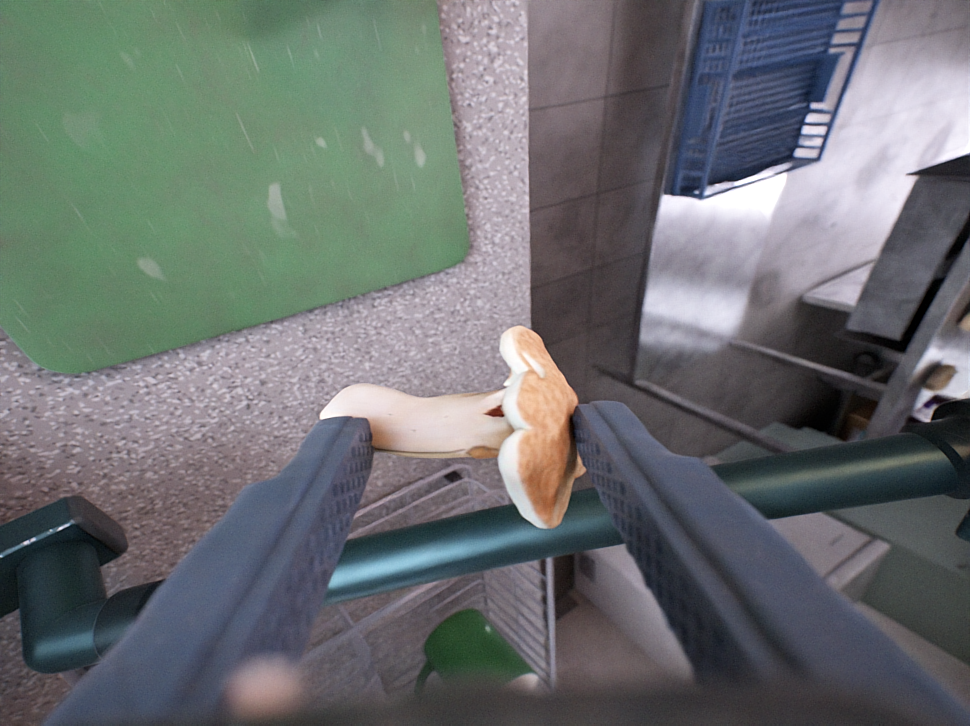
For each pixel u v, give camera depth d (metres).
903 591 2.841
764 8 1.462
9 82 0.248
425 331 0.448
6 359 0.305
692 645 0.071
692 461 0.098
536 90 1.450
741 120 1.622
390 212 0.366
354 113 0.325
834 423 3.611
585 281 1.930
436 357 0.469
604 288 2.008
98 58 0.259
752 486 0.209
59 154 0.266
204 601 0.070
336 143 0.327
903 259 1.309
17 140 0.257
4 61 0.245
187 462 0.390
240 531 0.084
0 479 0.334
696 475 0.093
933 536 2.764
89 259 0.291
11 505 0.344
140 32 0.262
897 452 0.207
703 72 1.422
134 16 0.259
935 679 0.055
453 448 0.133
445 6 0.337
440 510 0.543
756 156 1.616
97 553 0.288
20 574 0.264
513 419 0.112
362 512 0.479
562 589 3.095
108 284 0.301
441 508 0.545
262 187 0.317
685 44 1.398
